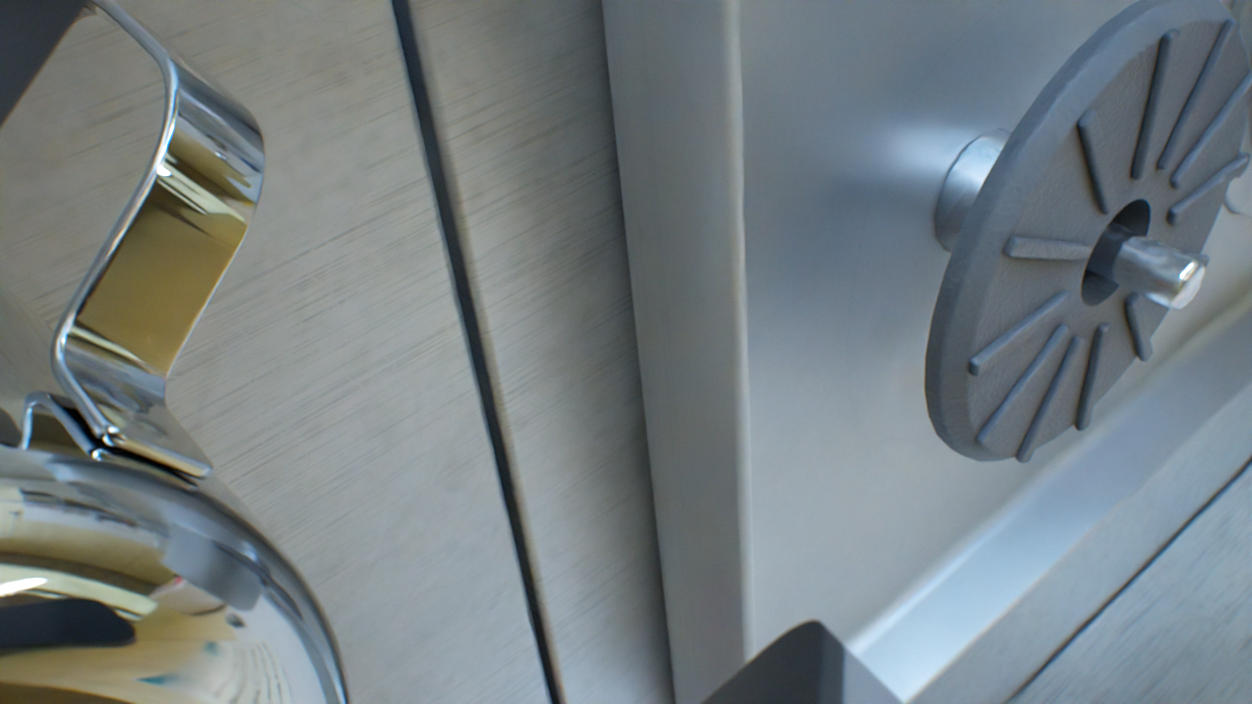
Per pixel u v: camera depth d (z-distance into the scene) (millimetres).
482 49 176
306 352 181
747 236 231
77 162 144
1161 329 418
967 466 358
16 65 68
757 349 252
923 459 334
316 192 169
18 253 144
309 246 172
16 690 69
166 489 81
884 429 309
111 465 78
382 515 208
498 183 191
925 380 243
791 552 306
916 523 352
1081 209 237
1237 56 253
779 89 216
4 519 69
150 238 90
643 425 248
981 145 269
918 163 260
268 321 173
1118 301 273
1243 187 397
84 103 141
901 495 336
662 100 181
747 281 238
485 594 239
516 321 208
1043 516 391
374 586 216
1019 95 276
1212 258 419
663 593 286
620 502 256
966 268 224
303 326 178
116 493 76
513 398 217
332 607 211
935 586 373
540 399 222
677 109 179
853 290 267
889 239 267
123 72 143
